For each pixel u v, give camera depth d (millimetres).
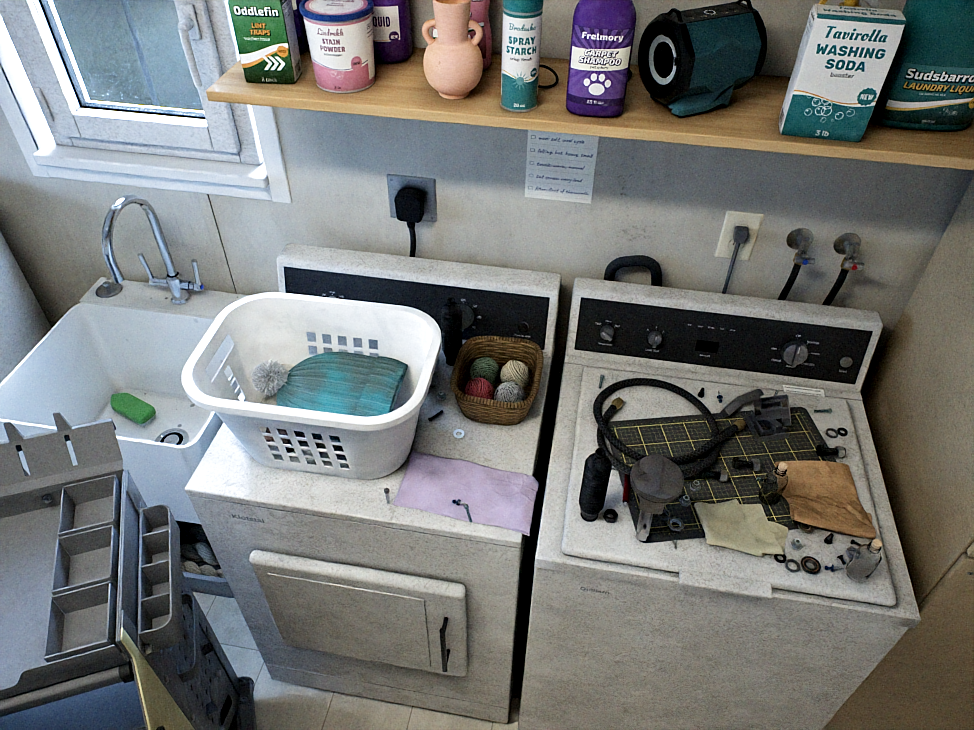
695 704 1666
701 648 1488
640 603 1410
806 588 1292
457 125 1575
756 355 1672
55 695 1125
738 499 1421
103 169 1783
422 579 1516
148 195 1850
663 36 1192
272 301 1525
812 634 1379
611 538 1357
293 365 1543
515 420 1571
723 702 1635
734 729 1720
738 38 1183
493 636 1661
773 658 1465
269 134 1663
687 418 1573
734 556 1333
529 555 1999
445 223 1753
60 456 1337
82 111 1743
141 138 1742
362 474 1458
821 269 1661
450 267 1727
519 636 2046
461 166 1641
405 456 1494
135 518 1342
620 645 1538
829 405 1609
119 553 1224
